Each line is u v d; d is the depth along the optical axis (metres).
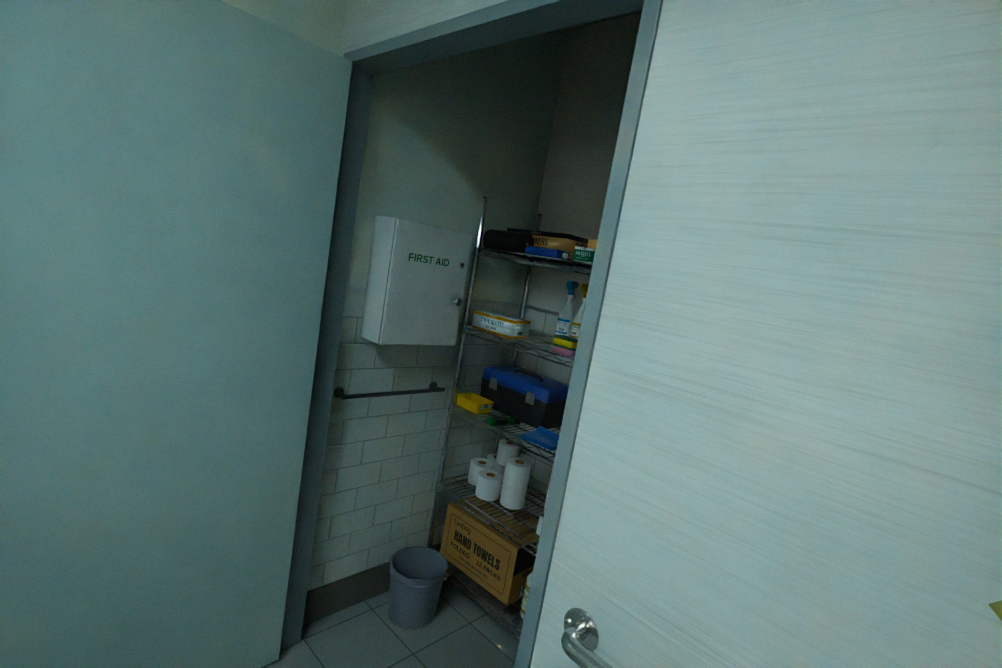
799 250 0.720
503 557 2.128
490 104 2.138
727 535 0.780
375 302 1.847
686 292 0.832
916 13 0.635
